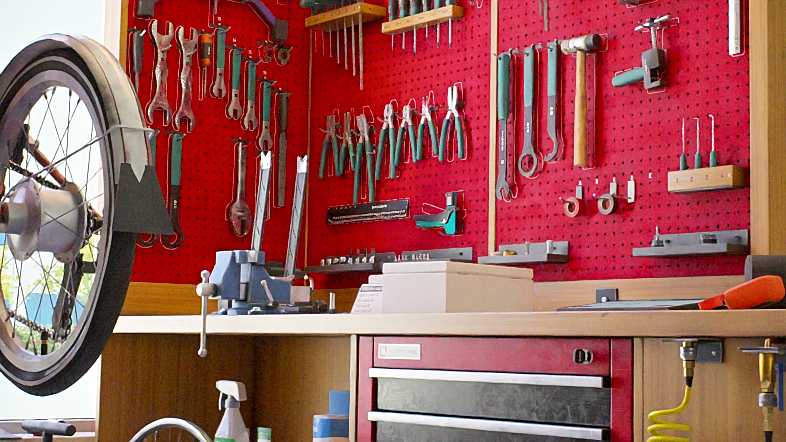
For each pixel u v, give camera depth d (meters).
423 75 3.588
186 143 3.710
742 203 2.783
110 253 1.521
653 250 2.861
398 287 2.791
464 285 2.755
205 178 3.741
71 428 3.277
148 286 3.608
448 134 3.494
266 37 3.894
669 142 2.940
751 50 2.762
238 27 3.837
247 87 3.843
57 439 3.547
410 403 2.639
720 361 2.073
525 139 3.255
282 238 3.886
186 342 3.754
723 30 2.851
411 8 3.593
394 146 3.632
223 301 3.391
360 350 2.757
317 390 3.653
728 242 2.798
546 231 3.202
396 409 2.670
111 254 1.521
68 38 1.633
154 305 3.616
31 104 1.746
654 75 2.960
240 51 3.797
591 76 3.128
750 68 2.761
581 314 2.274
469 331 2.481
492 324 2.436
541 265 3.207
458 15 3.470
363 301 3.256
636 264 2.986
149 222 1.504
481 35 3.425
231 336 3.845
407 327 2.615
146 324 3.382
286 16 3.941
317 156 3.925
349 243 3.780
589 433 2.252
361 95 3.787
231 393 3.274
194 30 3.733
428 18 3.526
